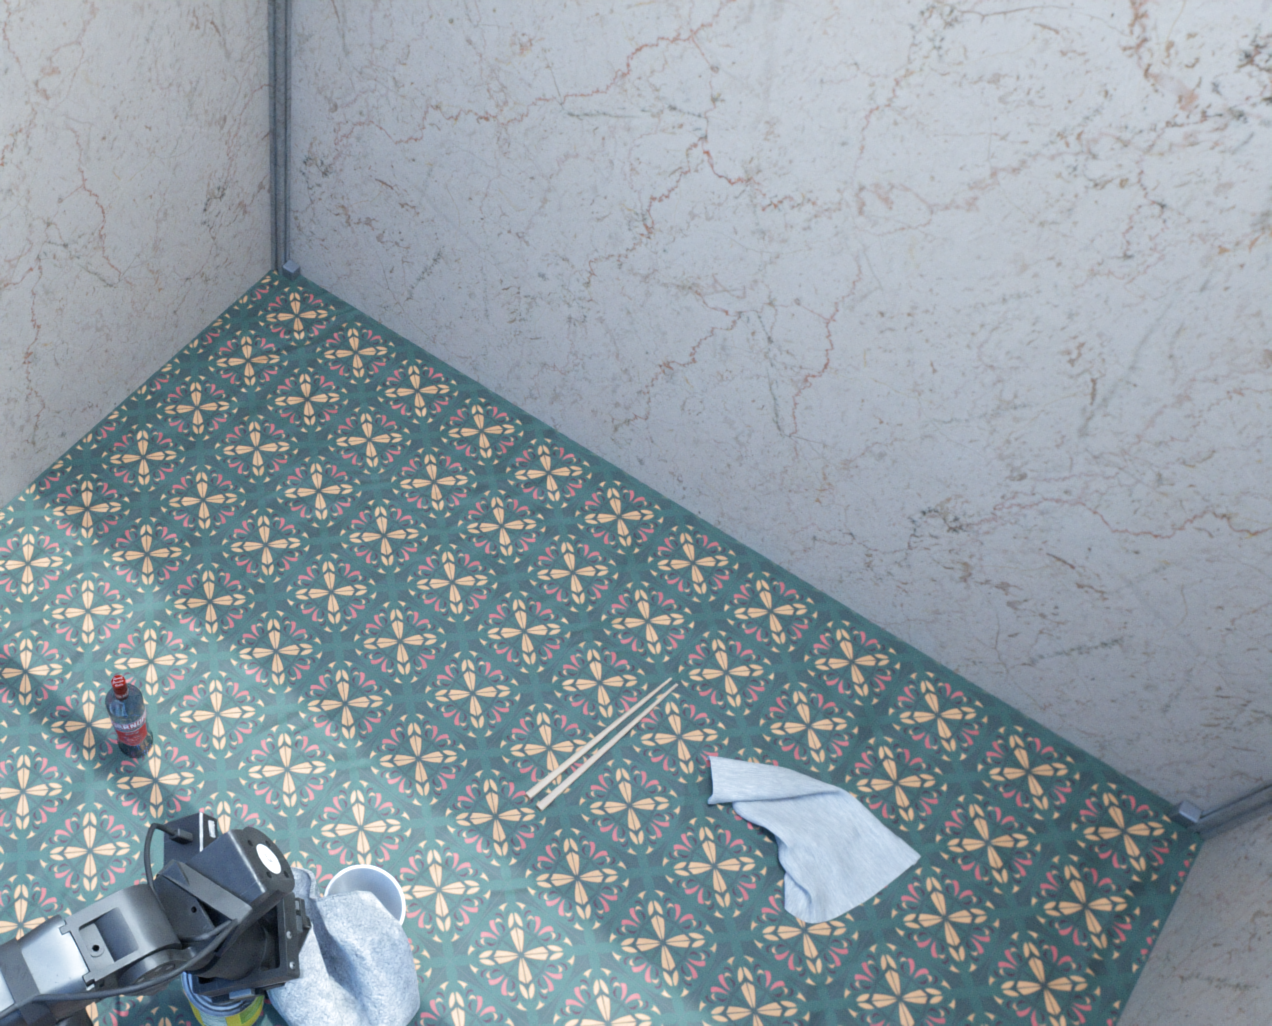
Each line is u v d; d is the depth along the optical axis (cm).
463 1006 110.7
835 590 130.2
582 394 135.8
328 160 137.2
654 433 132.2
